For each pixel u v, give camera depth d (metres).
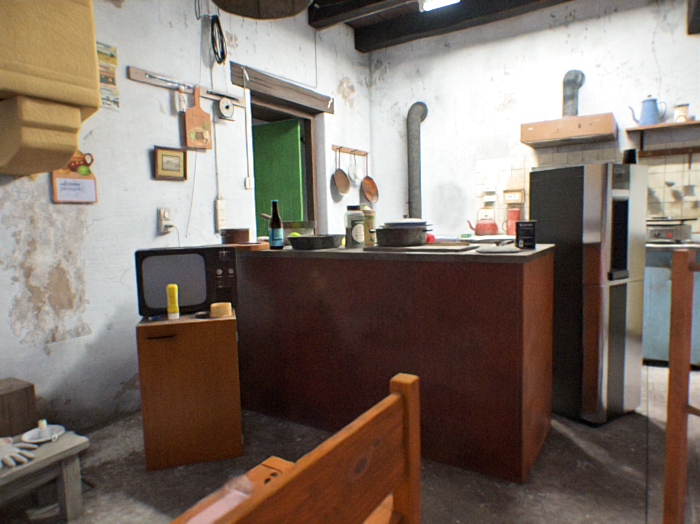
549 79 3.749
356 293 2.098
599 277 2.137
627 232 2.207
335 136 4.145
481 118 4.067
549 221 2.335
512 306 1.728
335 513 0.732
